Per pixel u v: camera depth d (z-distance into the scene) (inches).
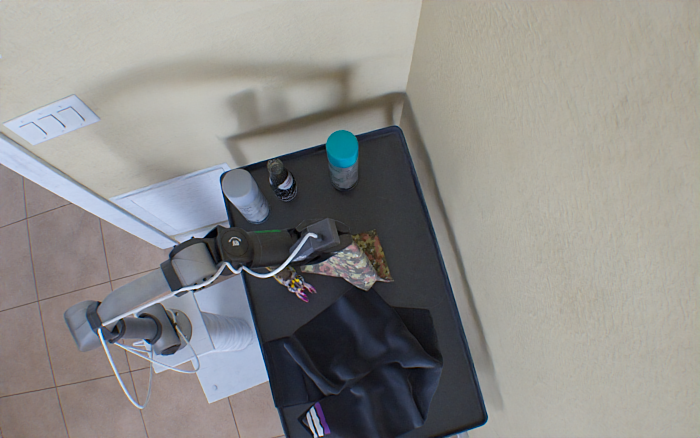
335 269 48.97
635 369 21.27
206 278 35.48
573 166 23.36
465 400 48.39
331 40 41.61
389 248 51.57
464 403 48.33
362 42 43.18
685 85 13.92
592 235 23.14
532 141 27.28
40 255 85.96
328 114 55.43
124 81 38.09
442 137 45.67
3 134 38.45
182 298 53.27
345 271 48.35
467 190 42.52
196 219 76.56
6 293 84.56
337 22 39.30
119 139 46.72
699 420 16.40
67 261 85.67
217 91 44.23
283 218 52.35
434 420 48.06
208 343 52.28
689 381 16.92
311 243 36.61
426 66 43.99
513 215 33.35
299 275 49.49
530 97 25.91
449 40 35.91
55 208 87.71
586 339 26.23
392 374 48.26
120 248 86.02
